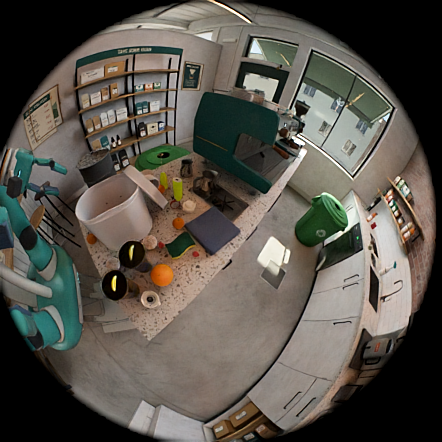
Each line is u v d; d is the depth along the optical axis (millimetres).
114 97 868
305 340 742
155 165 1027
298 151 1192
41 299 159
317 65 728
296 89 1226
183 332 967
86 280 972
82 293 875
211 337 978
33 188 78
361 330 317
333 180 1779
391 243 621
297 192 2504
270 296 1285
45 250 234
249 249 1575
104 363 508
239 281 1341
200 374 722
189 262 492
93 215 392
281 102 1548
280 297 1288
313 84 1424
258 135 468
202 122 590
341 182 1670
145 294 376
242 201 722
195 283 452
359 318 392
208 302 1174
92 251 420
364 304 436
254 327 1076
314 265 1589
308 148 1805
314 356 495
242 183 810
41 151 504
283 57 1078
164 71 1042
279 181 923
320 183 2018
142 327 325
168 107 1730
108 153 1118
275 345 958
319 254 1676
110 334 754
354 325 399
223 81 1805
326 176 1849
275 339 1001
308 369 416
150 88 1130
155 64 914
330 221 1227
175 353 825
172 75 1284
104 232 338
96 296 779
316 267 1535
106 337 717
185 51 923
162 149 1178
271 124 400
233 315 1131
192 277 463
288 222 1949
